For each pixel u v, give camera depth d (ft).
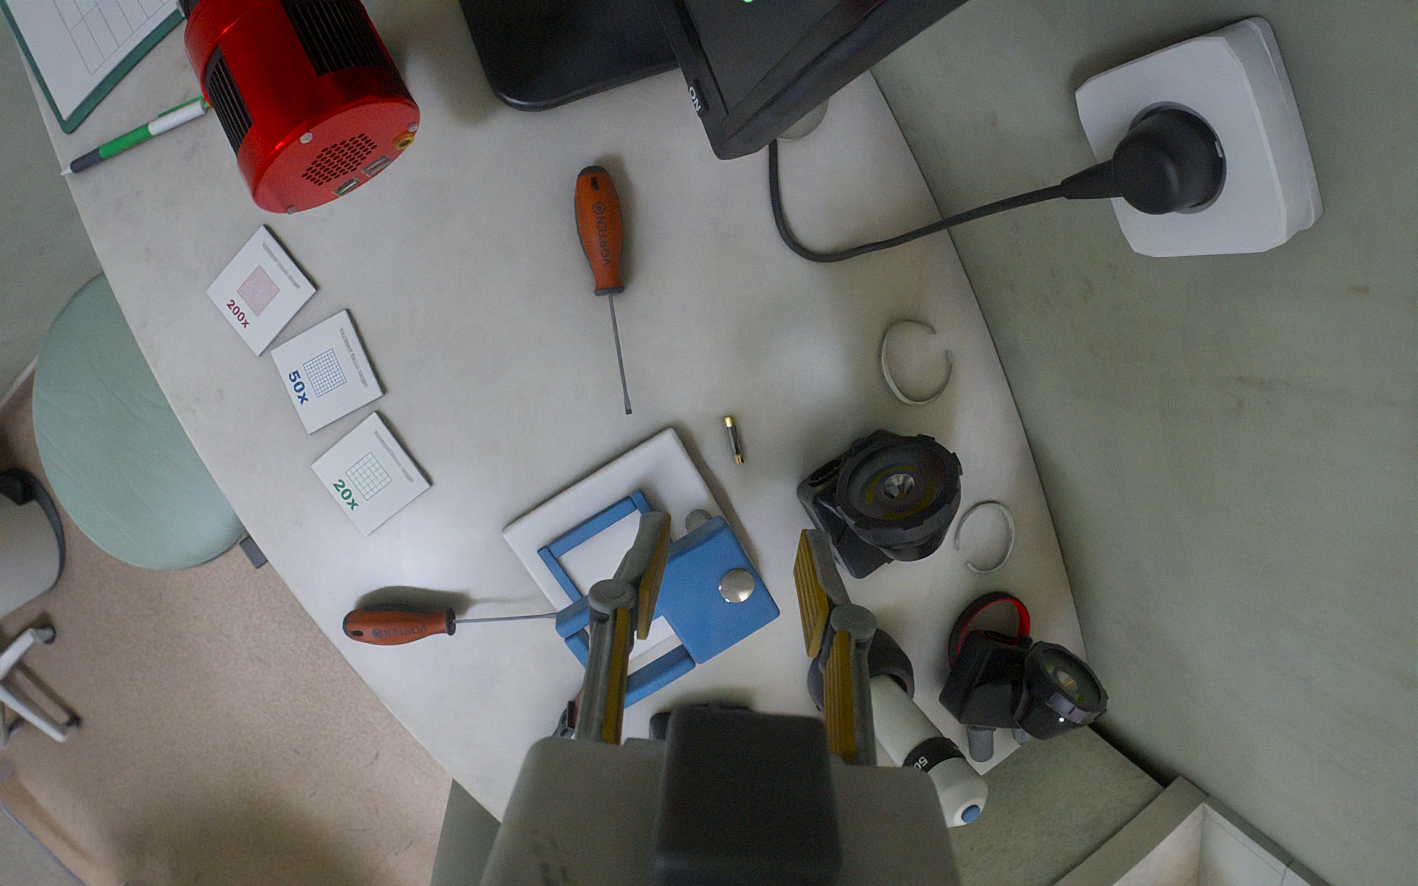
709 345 1.211
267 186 0.576
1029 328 1.214
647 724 1.359
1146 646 1.345
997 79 0.877
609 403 1.188
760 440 1.277
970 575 1.489
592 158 1.080
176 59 0.805
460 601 1.196
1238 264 0.654
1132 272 0.860
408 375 1.083
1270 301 0.631
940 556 1.452
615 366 1.176
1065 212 0.928
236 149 0.549
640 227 1.130
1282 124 0.442
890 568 1.422
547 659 1.267
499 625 1.226
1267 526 0.808
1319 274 0.536
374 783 3.705
